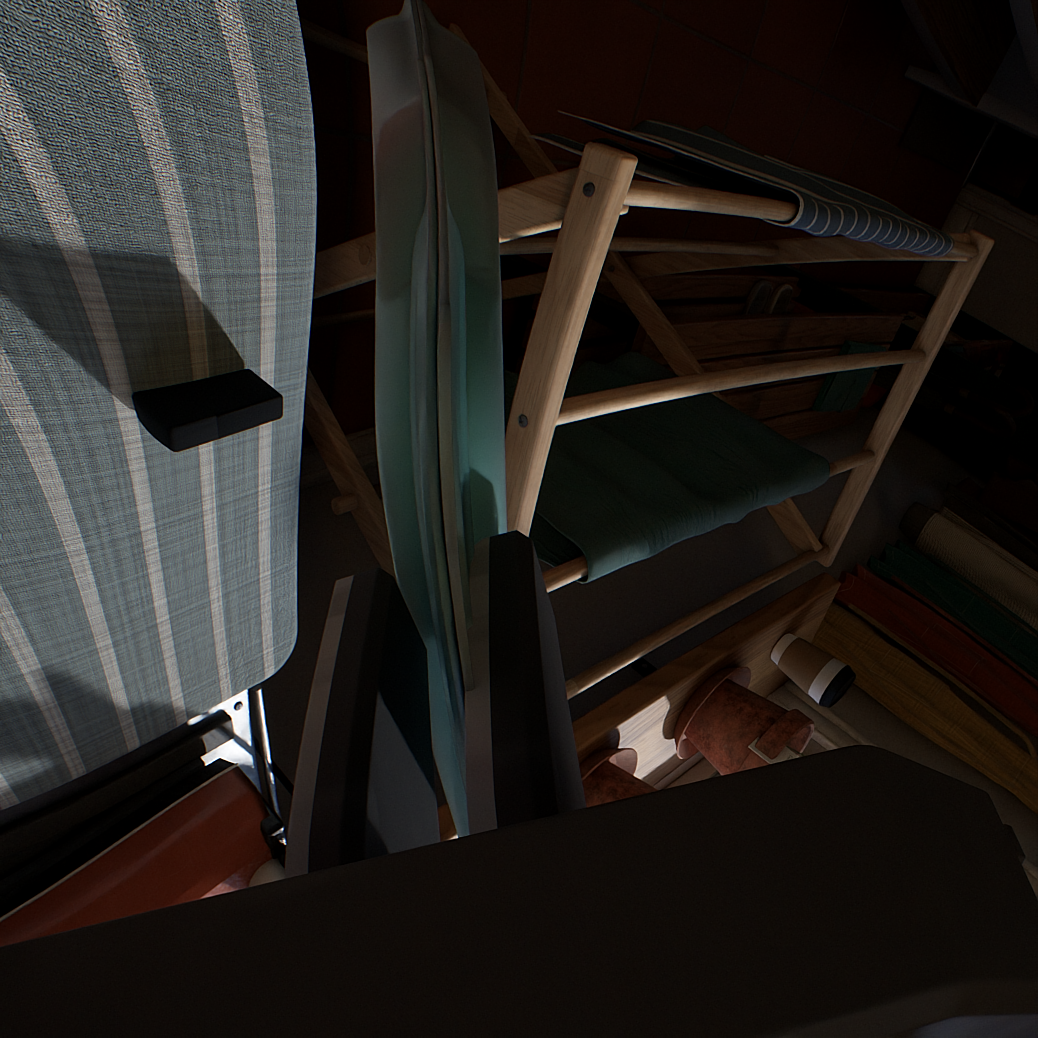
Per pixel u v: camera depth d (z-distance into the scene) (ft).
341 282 1.673
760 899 0.203
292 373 1.090
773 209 1.579
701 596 4.563
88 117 0.729
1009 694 4.701
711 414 2.912
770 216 1.596
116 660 1.115
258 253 0.911
